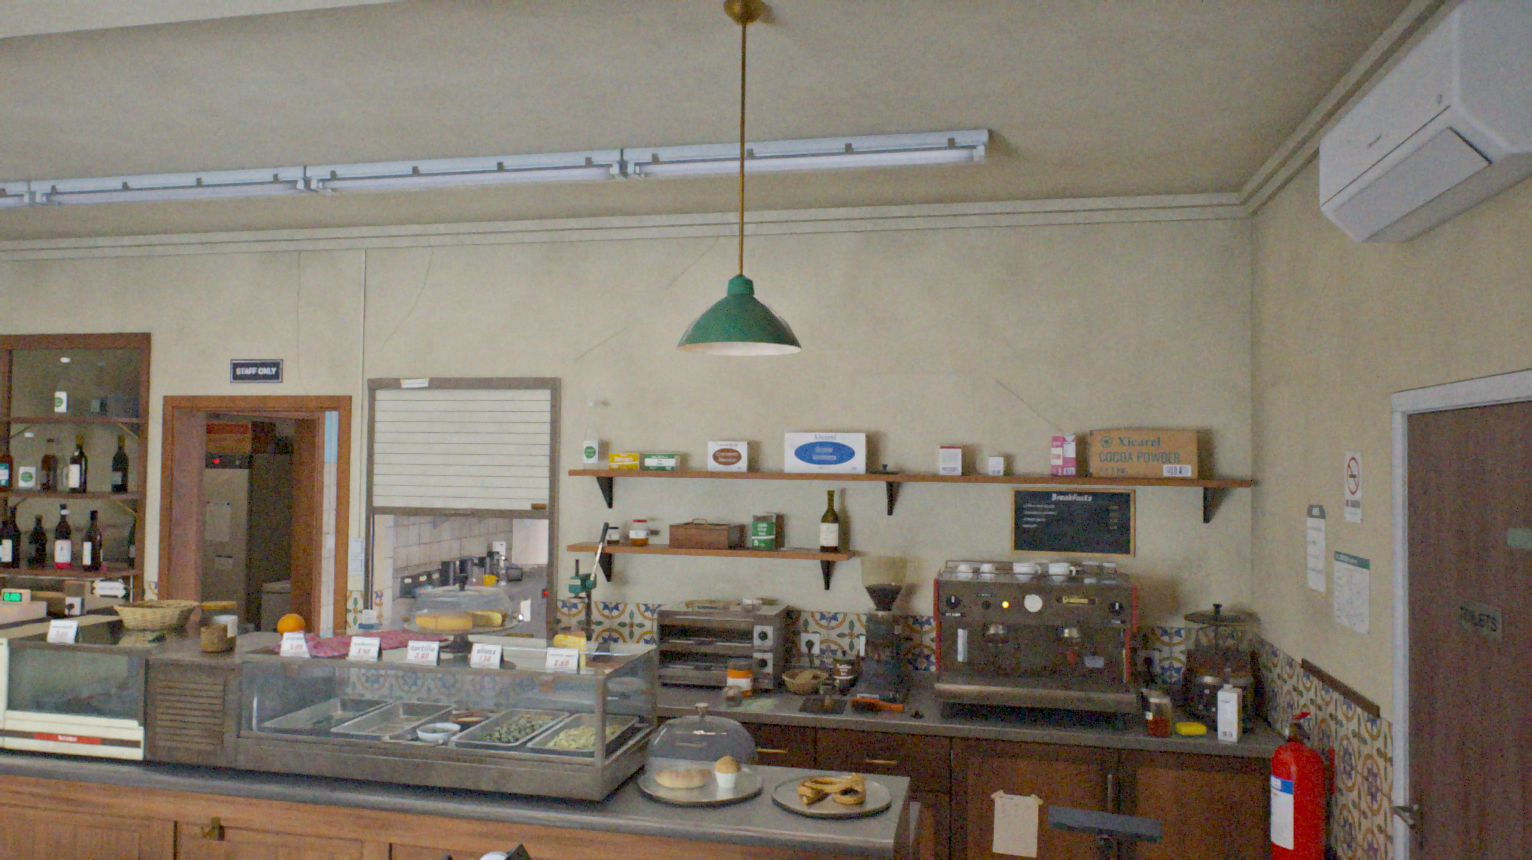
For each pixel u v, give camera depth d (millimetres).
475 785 2373
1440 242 2394
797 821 2229
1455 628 2339
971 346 4393
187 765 2569
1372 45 2666
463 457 4855
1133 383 4248
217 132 3541
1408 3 2437
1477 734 2230
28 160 3915
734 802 2346
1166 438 4029
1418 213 2288
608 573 4694
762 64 2866
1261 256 4003
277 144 3670
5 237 5349
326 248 5040
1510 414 2096
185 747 2541
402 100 3196
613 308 4744
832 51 2768
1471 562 2263
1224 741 3588
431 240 4919
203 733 2525
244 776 2488
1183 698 3962
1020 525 4316
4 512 5417
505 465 4810
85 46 2800
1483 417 2212
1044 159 3732
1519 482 2059
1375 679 2781
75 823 2582
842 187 4152
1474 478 2252
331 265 5064
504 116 3335
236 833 2484
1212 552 4164
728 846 2210
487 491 4824
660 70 2920
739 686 4085
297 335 5093
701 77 2970
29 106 3297
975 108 3201
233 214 4763
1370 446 2830
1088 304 4296
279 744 2485
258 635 2889
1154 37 2650
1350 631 2978
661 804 2326
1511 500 2090
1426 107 1981
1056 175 3938
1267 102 3115
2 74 3018
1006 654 4024
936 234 4439
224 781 2453
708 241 4656
